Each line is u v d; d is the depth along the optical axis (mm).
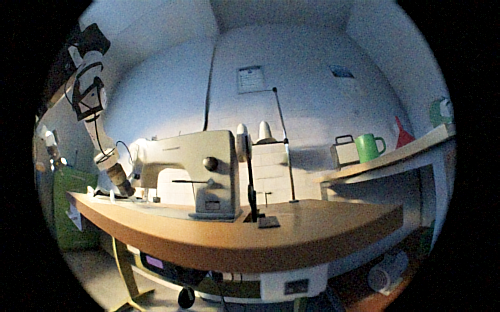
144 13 836
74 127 792
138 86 1327
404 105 709
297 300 271
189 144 401
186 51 1373
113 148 379
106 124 1251
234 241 155
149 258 193
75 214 185
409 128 662
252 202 247
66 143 664
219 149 381
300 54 1068
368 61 973
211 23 1209
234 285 358
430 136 68
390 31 461
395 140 674
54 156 212
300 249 121
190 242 144
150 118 1066
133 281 366
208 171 366
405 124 684
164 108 1069
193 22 1244
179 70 1233
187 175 838
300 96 906
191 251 135
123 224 157
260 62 1078
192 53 1321
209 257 131
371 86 859
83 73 167
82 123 931
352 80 901
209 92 1034
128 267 397
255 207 263
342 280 379
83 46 131
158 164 409
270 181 758
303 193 708
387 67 785
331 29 1252
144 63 1561
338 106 841
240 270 122
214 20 1172
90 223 213
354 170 316
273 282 121
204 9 992
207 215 314
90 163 1074
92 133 266
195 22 1251
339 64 981
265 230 198
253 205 253
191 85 1103
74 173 608
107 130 1198
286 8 1097
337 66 971
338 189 676
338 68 962
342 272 481
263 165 792
